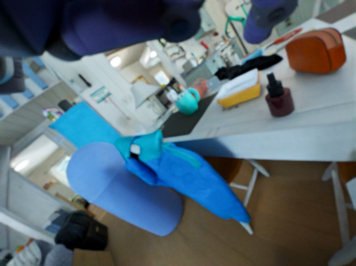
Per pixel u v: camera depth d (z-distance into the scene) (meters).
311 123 0.125
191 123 0.431
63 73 1.058
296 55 0.185
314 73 0.175
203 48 2.673
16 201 1.317
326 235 0.351
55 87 1.357
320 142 0.128
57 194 1.937
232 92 0.281
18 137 1.390
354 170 0.206
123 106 1.434
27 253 0.671
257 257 0.459
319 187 0.480
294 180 0.590
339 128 0.103
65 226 1.071
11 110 0.994
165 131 0.603
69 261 0.768
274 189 0.638
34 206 1.445
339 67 0.130
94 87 1.244
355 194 0.092
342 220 0.276
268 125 0.177
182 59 2.169
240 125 0.230
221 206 0.263
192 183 0.254
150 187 0.871
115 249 1.129
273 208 0.570
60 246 0.855
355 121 0.089
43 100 1.340
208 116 0.377
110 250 1.164
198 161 0.221
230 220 0.684
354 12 0.194
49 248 0.793
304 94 0.162
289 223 0.473
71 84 1.100
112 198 0.680
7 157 1.303
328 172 0.414
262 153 0.213
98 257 0.969
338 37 0.113
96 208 2.657
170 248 0.785
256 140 0.198
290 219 0.481
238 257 0.507
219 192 0.236
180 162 0.256
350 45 0.149
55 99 1.539
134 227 1.233
